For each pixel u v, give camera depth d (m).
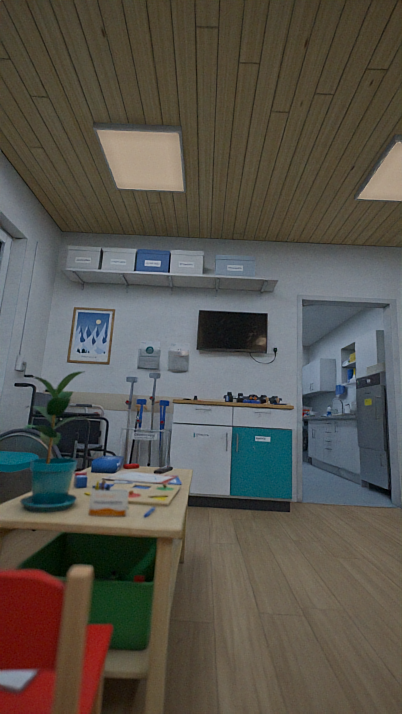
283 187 2.781
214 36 1.715
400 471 3.159
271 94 2.001
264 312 3.472
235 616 1.235
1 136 2.420
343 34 1.675
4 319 2.851
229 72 1.888
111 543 1.228
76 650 0.459
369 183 2.624
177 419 2.820
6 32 1.749
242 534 2.139
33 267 3.101
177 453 2.768
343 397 6.102
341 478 4.717
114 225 3.477
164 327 3.450
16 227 2.819
